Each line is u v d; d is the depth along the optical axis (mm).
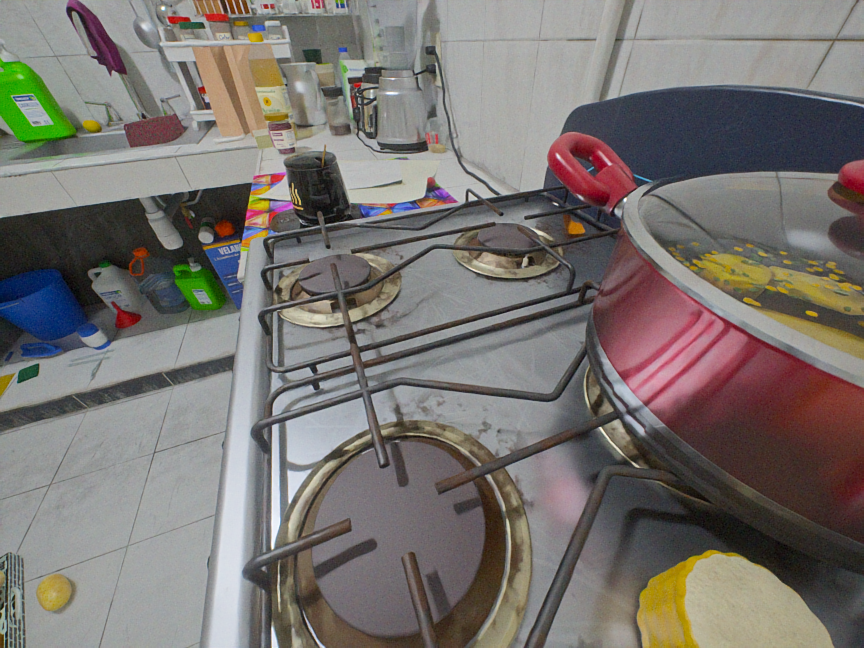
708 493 135
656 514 173
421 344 274
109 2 1189
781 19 265
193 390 1450
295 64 1214
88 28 1090
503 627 140
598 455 198
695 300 113
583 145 247
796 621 107
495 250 316
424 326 291
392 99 863
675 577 124
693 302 114
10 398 1310
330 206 500
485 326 289
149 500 1098
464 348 269
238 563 150
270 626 133
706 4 308
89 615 873
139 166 969
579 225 433
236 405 216
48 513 1070
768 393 103
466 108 798
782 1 261
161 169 993
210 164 1030
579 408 224
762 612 109
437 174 772
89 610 881
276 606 146
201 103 1362
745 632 105
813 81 257
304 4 1225
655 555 159
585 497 180
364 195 672
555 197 478
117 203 1561
